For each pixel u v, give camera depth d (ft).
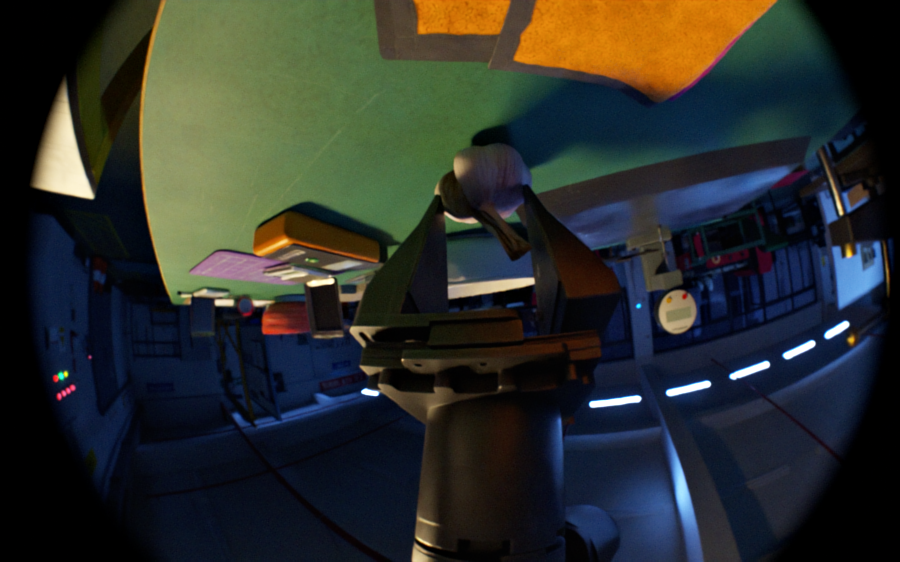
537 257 0.395
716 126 0.349
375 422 19.023
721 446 5.877
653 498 5.457
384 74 0.271
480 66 0.279
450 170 0.550
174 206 0.374
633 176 0.607
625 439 10.025
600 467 9.018
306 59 0.212
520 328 0.250
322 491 8.902
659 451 8.230
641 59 0.199
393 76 0.277
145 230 4.037
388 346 0.286
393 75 0.275
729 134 0.363
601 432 10.967
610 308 0.267
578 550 0.195
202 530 2.908
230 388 11.763
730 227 8.517
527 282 1.458
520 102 0.355
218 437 9.531
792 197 7.887
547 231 0.339
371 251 0.891
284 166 0.407
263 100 0.245
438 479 0.219
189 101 0.177
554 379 0.247
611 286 0.255
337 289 1.323
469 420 0.254
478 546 0.166
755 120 0.278
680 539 2.846
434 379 0.273
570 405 0.290
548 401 0.273
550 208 0.769
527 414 0.254
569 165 0.569
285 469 9.103
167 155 0.235
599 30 0.172
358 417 19.555
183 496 4.085
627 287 19.608
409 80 0.289
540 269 0.382
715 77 0.220
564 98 0.344
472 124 0.403
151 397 9.265
